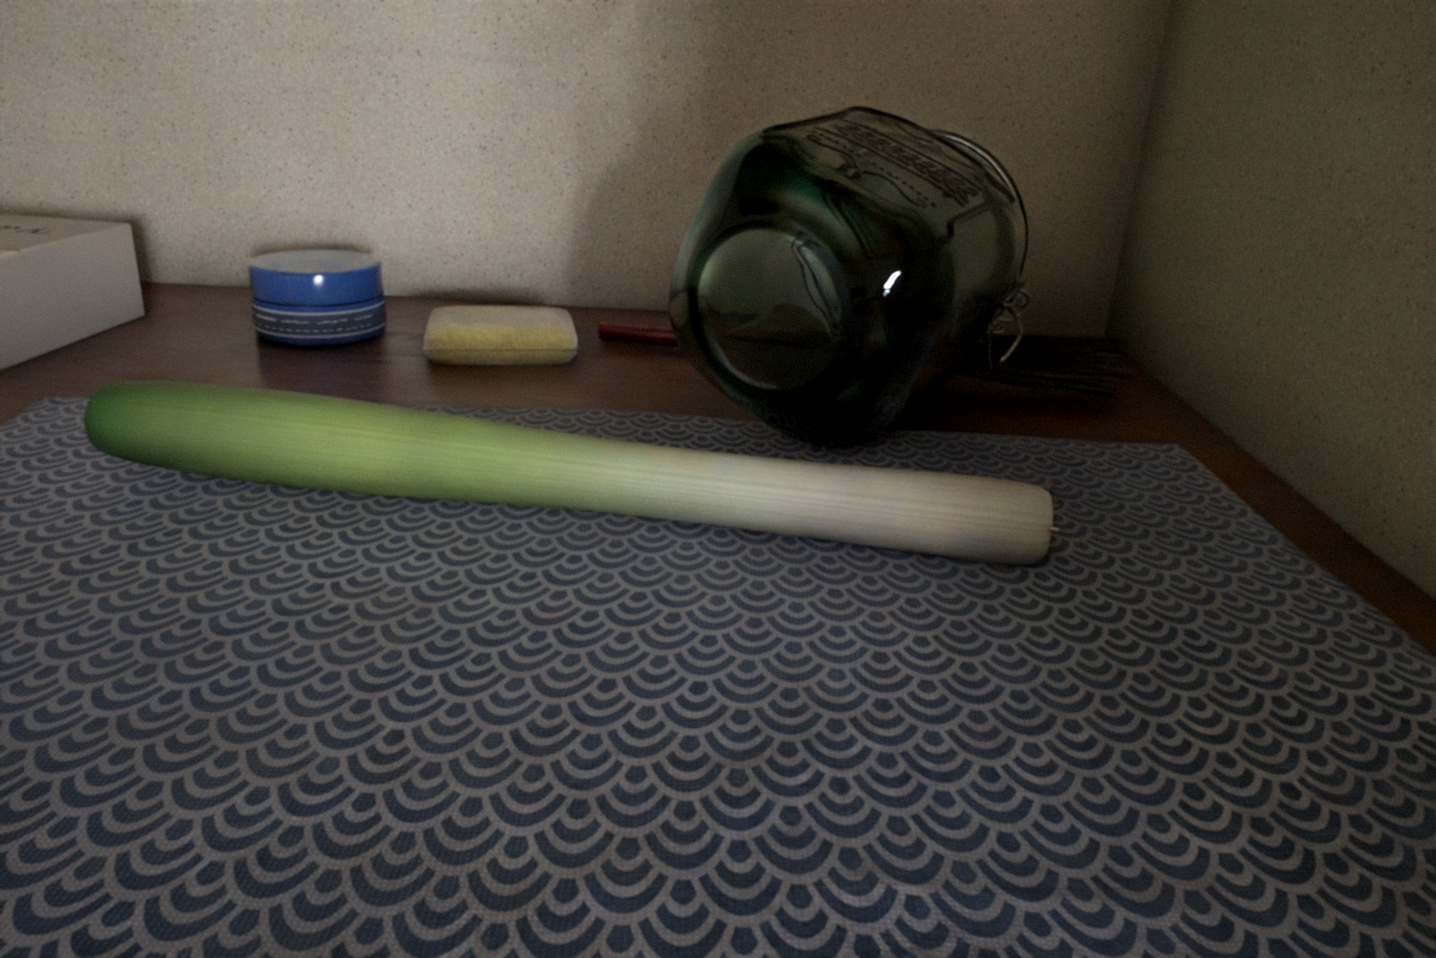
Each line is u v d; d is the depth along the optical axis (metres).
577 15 0.581
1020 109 0.596
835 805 0.229
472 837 0.214
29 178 0.618
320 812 0.218
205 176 0.617
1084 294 0.635
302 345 0.527
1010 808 0.231
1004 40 0.583
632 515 0.362
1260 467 0.442
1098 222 0.619
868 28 0.581
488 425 0.352
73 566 0.308
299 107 0.601
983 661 0.287
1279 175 0.450
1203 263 0.517
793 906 0.201
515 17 0.582
